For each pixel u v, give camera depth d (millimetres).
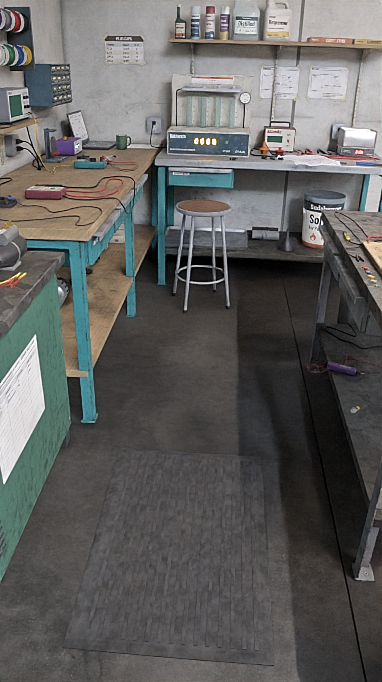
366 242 2031
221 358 2999
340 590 1687
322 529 1913
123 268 3463
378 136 3968
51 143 3291
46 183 2747
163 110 3997
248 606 1623
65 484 2088
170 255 4468
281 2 3486
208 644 1509
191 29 3589
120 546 1815
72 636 1523
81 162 3110
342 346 2580
